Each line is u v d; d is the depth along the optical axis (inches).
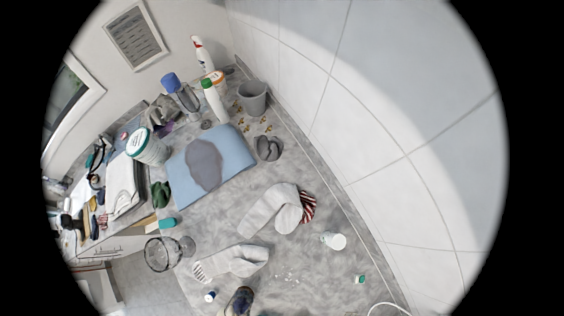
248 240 14.88
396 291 9.40
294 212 15.33
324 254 13.96
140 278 34.09
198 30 19.07
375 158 8.75
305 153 19.28
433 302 4.33
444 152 3.93
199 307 10.79
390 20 3.33
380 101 6.42
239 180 17.93
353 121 9.26
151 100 25.01
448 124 3.36
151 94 23.92
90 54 8.41
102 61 11.19
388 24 3.54
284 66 13.70
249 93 21.30
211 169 17.68
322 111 12.17
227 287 12.34
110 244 17.67
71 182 16.78
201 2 14.61
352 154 11.07
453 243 3.69
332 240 11.50
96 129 18.68
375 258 12.45
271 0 8.46
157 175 18.22
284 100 18.40
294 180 17.84
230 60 28.83
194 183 16.98
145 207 16.04
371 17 3.95
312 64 9.87
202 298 11.42
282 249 14.42
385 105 6.24
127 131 22.41
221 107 18.47
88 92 12.41
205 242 14.61
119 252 25.82
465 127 2.63
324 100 11.10
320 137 14.78
